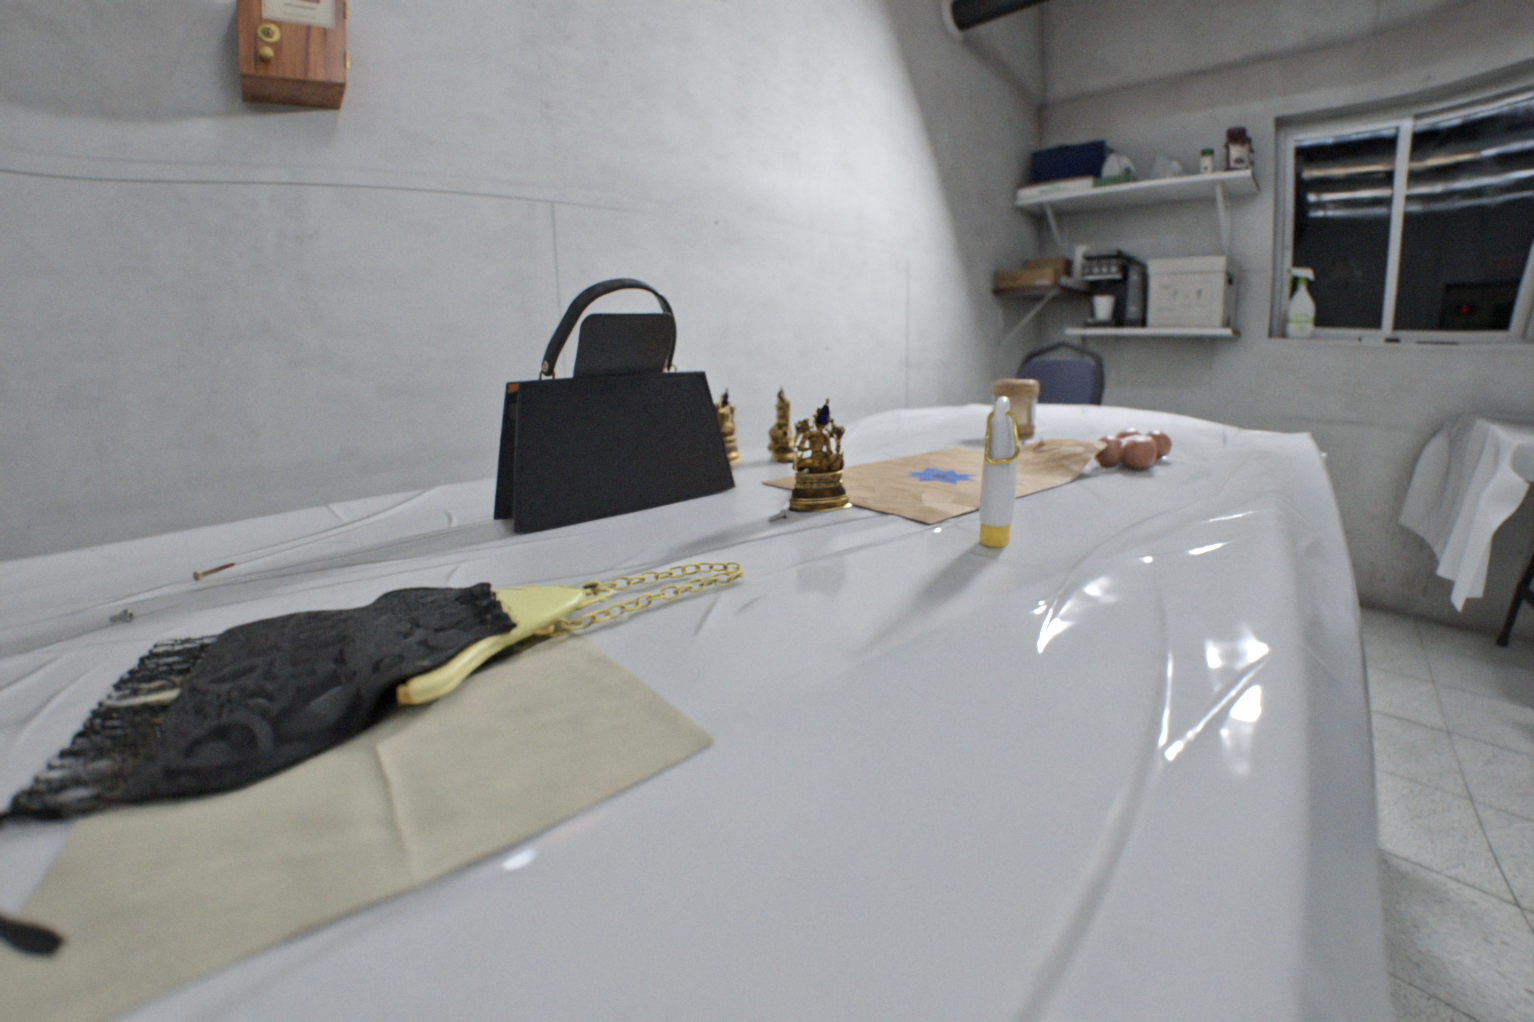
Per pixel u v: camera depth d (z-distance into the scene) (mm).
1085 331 2209
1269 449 841
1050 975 114
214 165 727
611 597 366
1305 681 203
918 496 594
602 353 532
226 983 114
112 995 107
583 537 497
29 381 624
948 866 156
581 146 1114
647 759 209
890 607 337
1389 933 700
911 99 1772
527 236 1080
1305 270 1811
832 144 1571
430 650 254
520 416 501
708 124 1299
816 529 492
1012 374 2504
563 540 490
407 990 119
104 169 637
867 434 1085
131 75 634
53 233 615
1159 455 754
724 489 648
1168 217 2109
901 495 600
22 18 566
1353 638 288
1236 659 226
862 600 349
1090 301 2281
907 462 791
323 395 898
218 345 782
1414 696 1258
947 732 219
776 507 577
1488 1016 597
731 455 831
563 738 223
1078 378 1817
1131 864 140
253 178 767
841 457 559
